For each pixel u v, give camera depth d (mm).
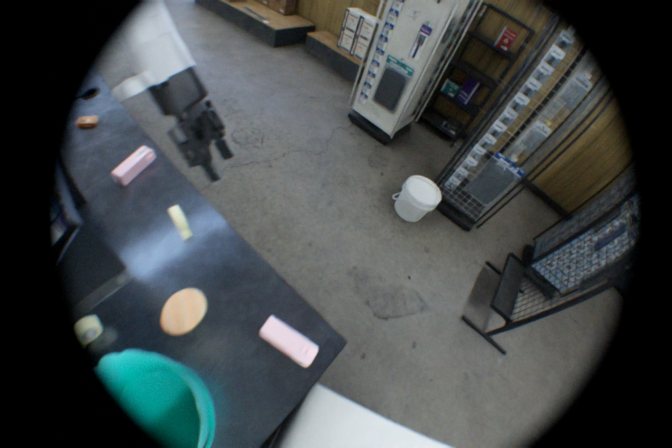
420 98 2456
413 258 1915
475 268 2024
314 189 2040
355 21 2874
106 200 526
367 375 1372
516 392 1509
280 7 3418
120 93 279
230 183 1855
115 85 2125
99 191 532
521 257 2251
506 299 1627
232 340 452
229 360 432
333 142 2443
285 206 1871
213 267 518
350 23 2925
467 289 1885
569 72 1346
